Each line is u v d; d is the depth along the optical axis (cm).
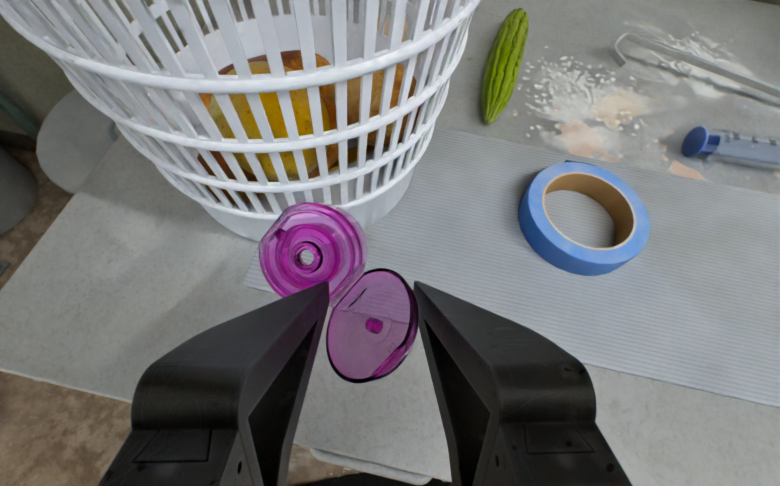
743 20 51.6
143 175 33.6
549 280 30.6
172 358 7.4
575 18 49.4
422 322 13.2
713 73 45.5
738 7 53.1
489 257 31.3
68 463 94.9
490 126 39.1
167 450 6.4
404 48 15.6
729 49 48.1
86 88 17.7
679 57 43.4
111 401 102.1
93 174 33.3
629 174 36.5
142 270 29.4
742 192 36.3
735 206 35.4
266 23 12.2
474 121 39.3
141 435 6.6
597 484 6.1
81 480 93.4
